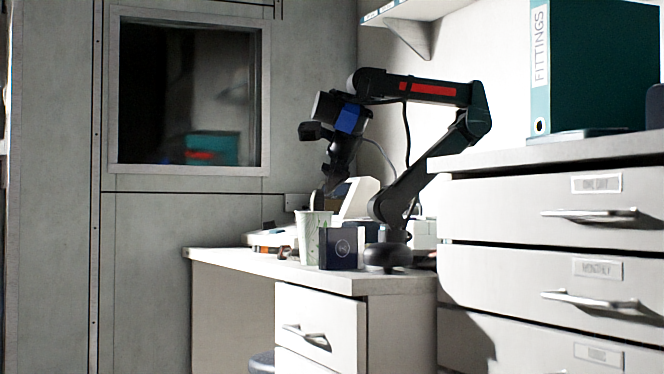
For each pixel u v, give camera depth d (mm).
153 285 2514
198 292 2532
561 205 1082
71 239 2427
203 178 2584
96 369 2440
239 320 2578
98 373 2443
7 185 2512
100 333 2450
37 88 2405
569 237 1066
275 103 2683
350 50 2792
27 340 2372
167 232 2535
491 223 1233
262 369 2122
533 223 1137
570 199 1065
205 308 2538
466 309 1383
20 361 2363
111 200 2475
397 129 2521
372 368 1347
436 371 1392
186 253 2477
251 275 2598
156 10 2542
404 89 1703
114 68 2487
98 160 2463
